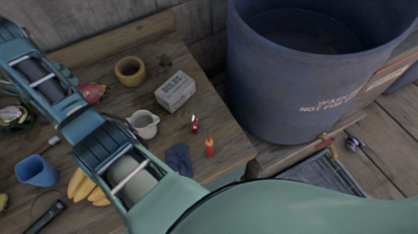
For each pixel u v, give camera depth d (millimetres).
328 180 1567
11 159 874
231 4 868
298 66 812
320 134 1233
